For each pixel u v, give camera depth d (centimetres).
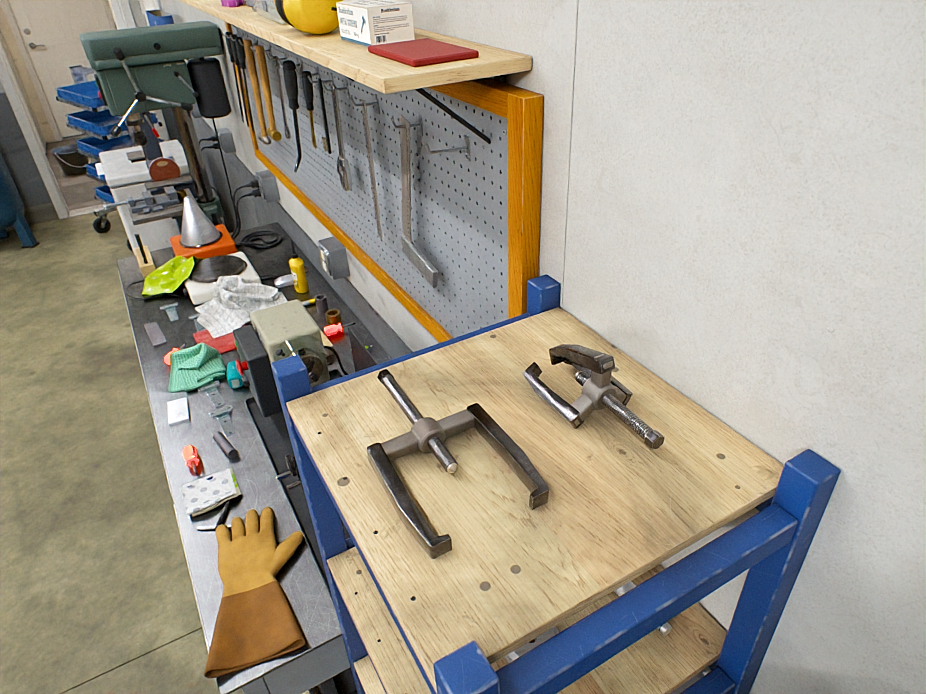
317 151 181.8
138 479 275.8
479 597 56.7
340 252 196.0
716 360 73.1
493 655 52.5
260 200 301.0
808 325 61.0
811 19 51.9
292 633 113.5
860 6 48.4
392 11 93.8
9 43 673.2
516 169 91.0
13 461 288.2
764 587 72.0
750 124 59.8
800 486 62.9
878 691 67.3
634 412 76.7
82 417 312.7
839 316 57.9
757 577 72.5
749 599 74.9
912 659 62.4
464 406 78.9
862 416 59.0
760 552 63.0
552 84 83.6
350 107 146.7
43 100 709.7
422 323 145.7
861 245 54.0
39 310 403.9
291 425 83.4
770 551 64.3
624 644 56.5
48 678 203.3
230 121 305.9
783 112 56.5
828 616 70.2
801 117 55.2
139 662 206.6
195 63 262.9
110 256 467.4
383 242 155.8
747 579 74.1
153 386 181.6
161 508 261.4
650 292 79.4
